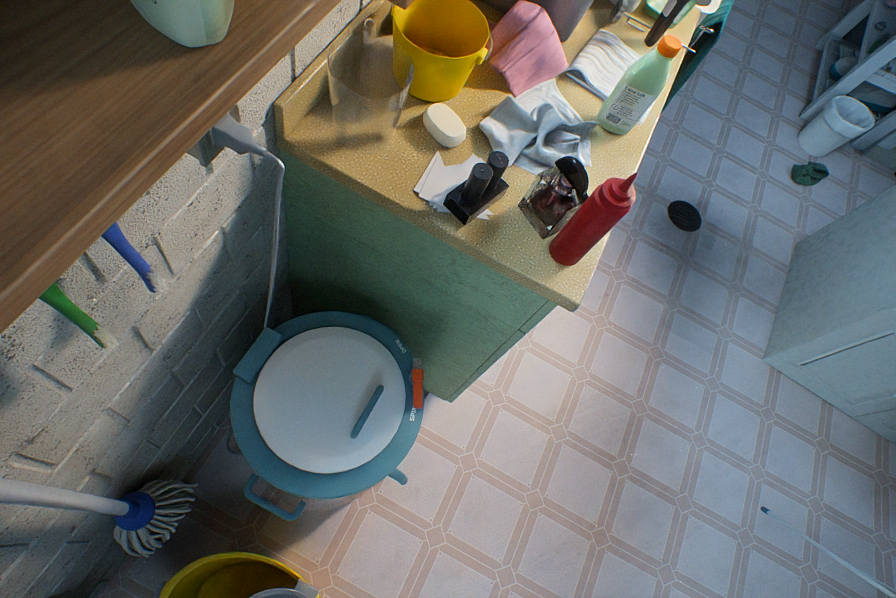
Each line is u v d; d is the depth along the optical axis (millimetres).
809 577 1658
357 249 1030
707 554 1616
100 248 591
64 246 236
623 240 2050
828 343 1734
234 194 821
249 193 876
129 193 258
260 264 1088
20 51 267
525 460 1609
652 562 1569
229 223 855
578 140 926
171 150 271
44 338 581
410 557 1431
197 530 1348
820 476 1814
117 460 939
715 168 2330
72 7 285
